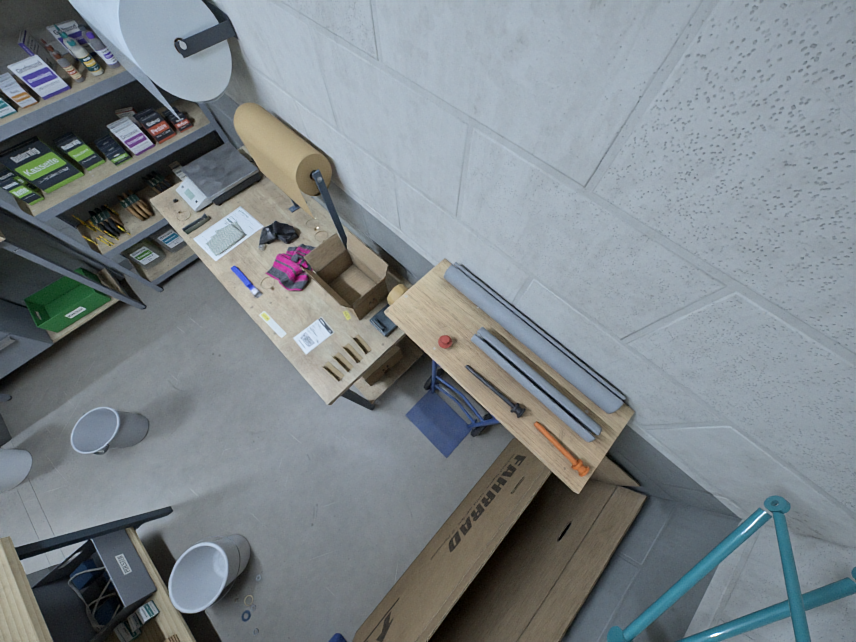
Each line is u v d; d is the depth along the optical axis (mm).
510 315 797
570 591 953
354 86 679
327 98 796
